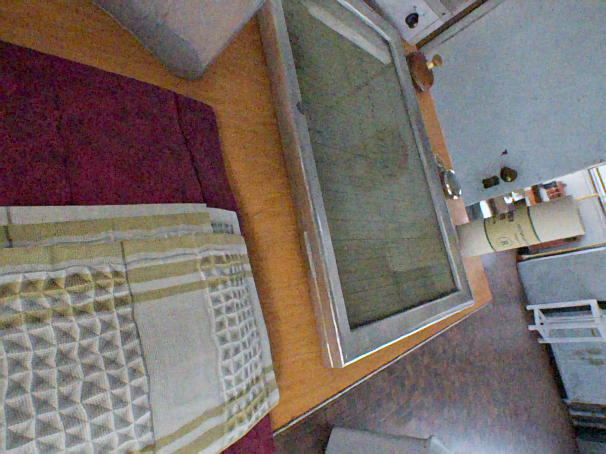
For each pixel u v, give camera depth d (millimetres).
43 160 138
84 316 122
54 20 185
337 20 421
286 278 253
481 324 3104
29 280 115
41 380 109
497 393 2936
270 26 301
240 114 265
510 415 3006
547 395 3939
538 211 438
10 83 148
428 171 473
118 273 135
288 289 251
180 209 167
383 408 1813
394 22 557
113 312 129
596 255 3941
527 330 4079
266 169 269
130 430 121
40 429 105
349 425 1606
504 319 3594
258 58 300
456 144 1468
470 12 1450
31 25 176
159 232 154
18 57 154
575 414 4404
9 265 112
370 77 444
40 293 116
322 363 255
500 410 2883
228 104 259
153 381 129
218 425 151
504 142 1335
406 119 494
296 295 255
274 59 297
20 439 102
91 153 154
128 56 210
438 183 477
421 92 592
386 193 388
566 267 4145
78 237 131
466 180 1443
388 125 443
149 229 151
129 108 184
